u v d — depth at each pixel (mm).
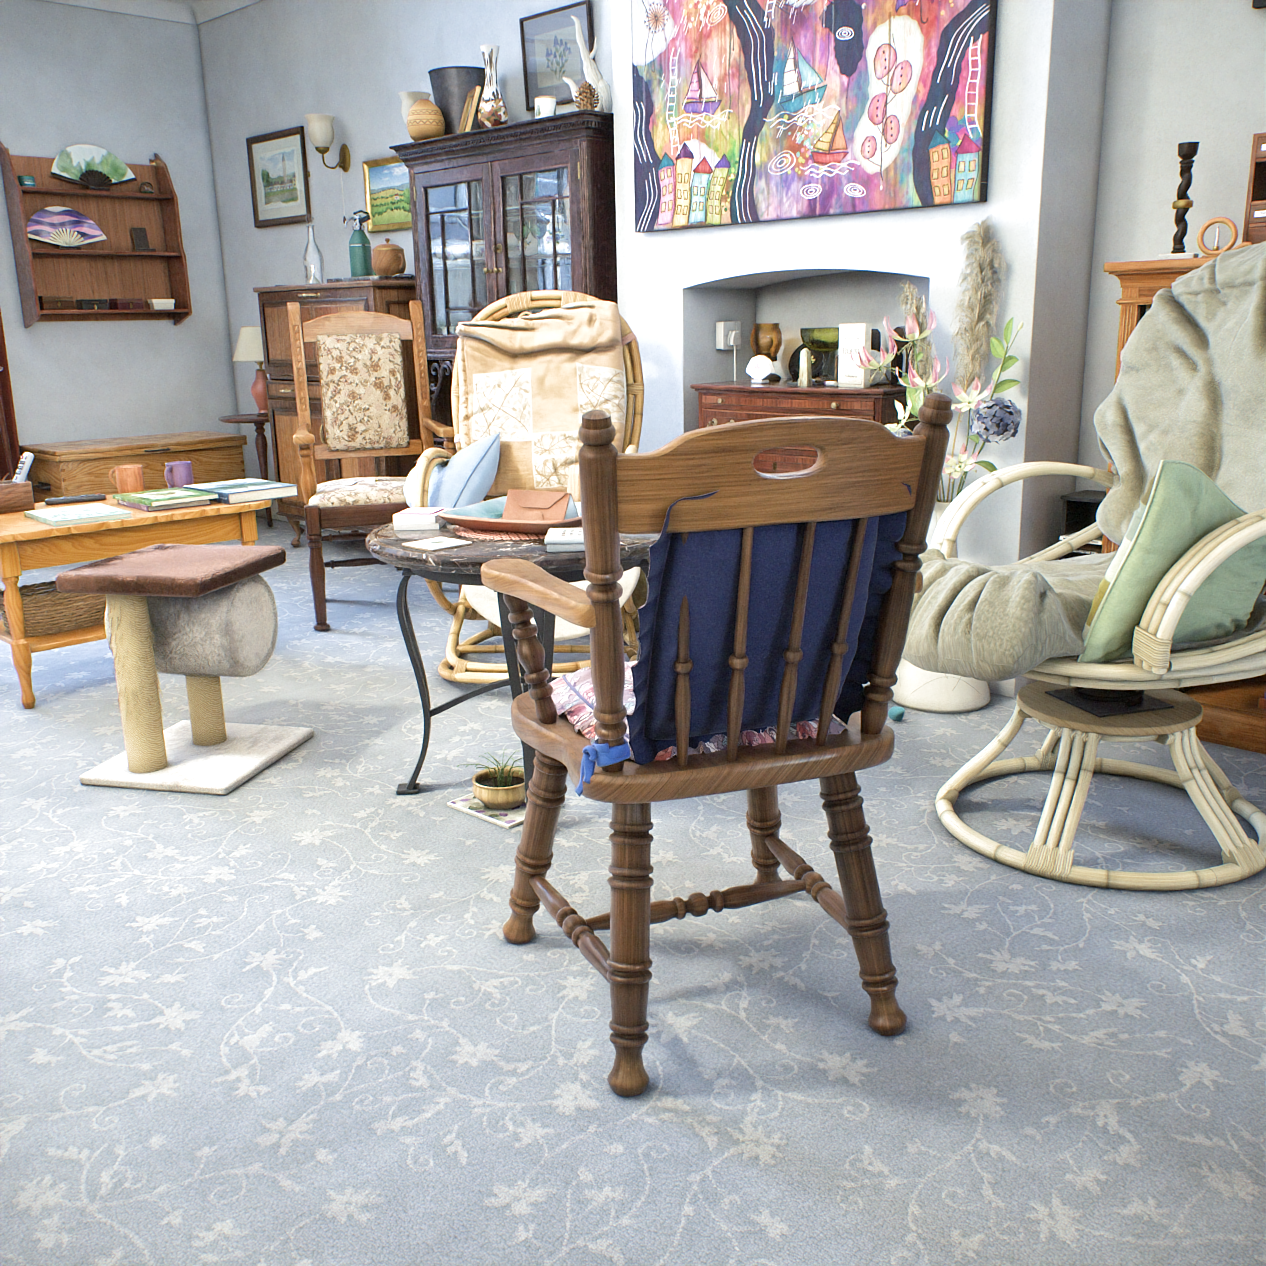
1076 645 2120
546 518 2670
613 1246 1425
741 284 4066
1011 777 2805
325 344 4546
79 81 6009
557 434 3721
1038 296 3159
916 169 3268
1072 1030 1827
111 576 2730
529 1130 1629
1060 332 3268
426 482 3494
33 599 3550
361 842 2535
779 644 1652
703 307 4055
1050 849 2307
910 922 2154
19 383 6035
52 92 5935
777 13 3484
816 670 1703
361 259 5290
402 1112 1672
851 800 1794
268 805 2741
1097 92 3194
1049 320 3218
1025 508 3294
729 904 1964
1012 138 3110
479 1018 1890
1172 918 2152
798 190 3543
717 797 2726
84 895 2332
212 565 2816
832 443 1515
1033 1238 1425
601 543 1497
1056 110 3069
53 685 3699
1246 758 2892
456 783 2844
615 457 1463
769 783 1679
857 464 1546
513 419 3740
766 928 2144
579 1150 1588
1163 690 2540
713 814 2635
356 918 2214
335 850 2500
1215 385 2584
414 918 2209
